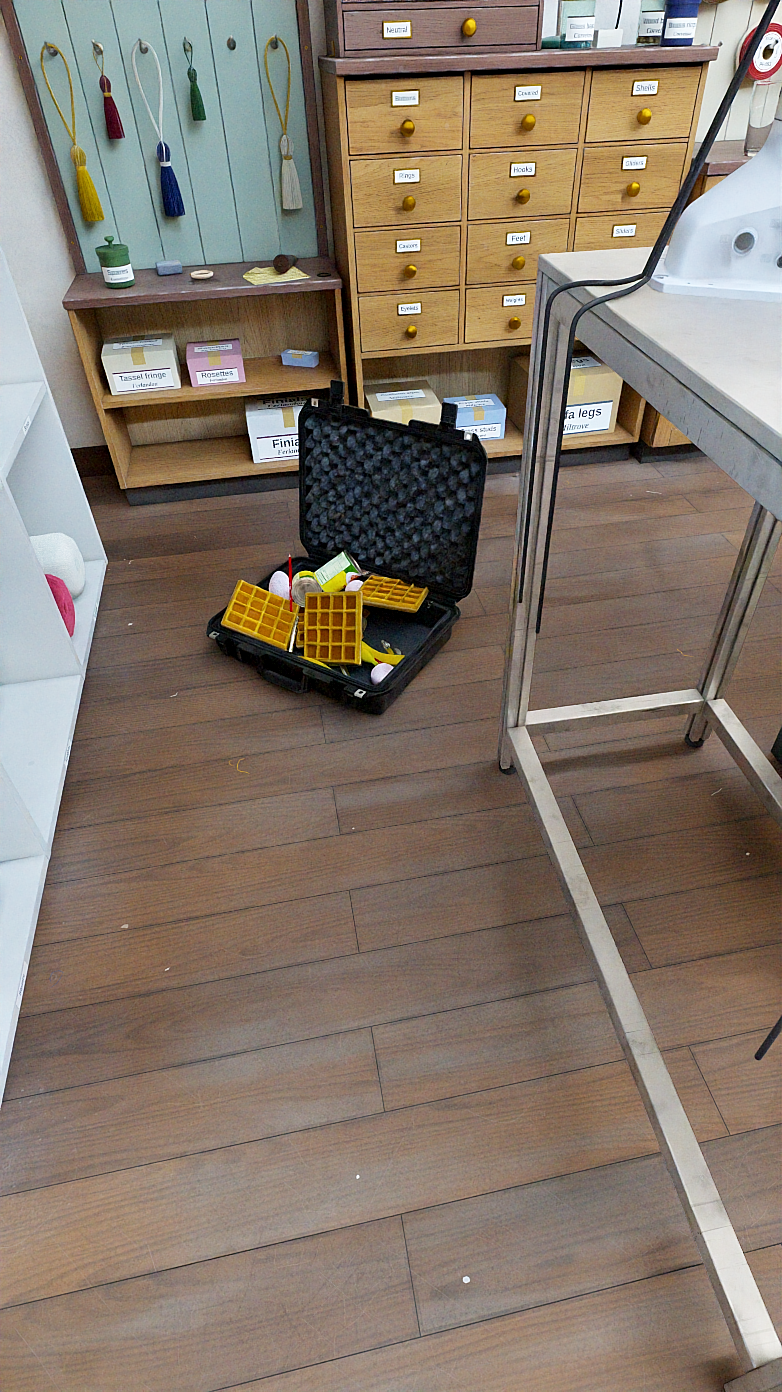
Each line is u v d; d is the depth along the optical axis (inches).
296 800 58.83
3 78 75.27
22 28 71.98
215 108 78.63
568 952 48.74
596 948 43.01
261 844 55.74
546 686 68.19
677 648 71.85
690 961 48.09
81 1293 36.14
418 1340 34.57
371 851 55.04
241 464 95.37
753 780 53.22
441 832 56.19
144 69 75.57
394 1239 37.46
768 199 28.76
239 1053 44.42
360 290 80.88
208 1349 34.50
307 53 76.93
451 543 70.77
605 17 81.25
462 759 61.69
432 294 82.53
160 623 76.78
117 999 47.07
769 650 71.31
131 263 86.22
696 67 73.60
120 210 82.77
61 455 71.09
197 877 53.70
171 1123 41.66
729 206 29.44
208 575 83.31
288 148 80.24
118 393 87.29
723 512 91.20
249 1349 34.47
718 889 51.99
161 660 72.27
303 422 72.60
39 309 88.93
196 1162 40.20
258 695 68.17
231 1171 39.85
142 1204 38.82
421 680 69.21
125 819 57.80
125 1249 37.40
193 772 61.29
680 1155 35.11
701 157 28.11
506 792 58.95
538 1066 43.48
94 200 79.93
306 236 87.80
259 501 96.03
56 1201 39.01
